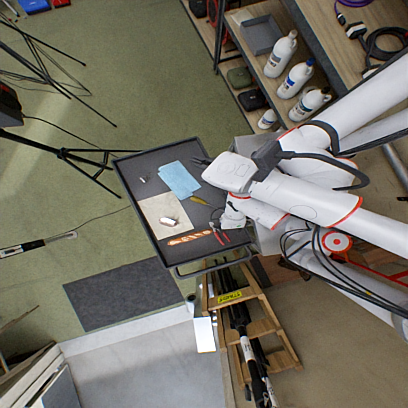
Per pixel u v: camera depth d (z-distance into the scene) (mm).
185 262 703
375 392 639
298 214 230
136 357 1521
